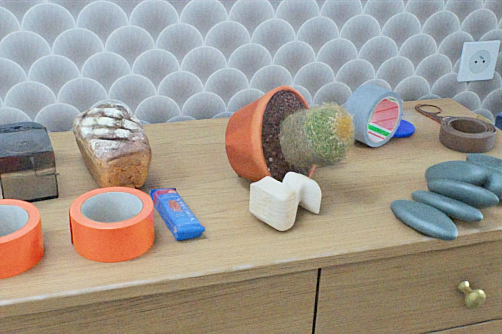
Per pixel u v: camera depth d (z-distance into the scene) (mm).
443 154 1122
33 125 1034
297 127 925
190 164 1061
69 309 786
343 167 1067
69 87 1147
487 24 1335
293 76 1262
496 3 1318
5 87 1115
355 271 892
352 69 1292
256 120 916
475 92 1404
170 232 881
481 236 914
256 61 1226
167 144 1125
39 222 807
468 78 1373
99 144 921
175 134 1162
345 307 918
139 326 828
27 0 1062
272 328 896
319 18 1223
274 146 944
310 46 1244
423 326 983
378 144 1138
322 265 854
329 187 1006
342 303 913
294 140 925
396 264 908
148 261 821
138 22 1130
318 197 916
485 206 919
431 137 1183
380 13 1254
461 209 897
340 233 891
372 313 939
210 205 947
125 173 935
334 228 902
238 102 1254
